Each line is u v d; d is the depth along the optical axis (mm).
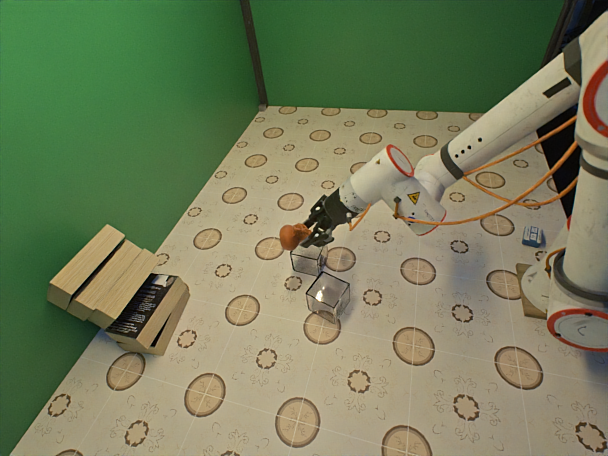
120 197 894
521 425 634
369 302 853
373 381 719
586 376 680
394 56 1363
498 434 628
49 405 755
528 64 1253
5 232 636
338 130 1450
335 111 1571
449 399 679
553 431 621
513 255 905
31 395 722
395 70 1400
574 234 516
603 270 505
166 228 1090
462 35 1247
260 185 1238
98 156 813
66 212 751
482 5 1167
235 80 1396
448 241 963
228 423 692
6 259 643
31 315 703
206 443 670
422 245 963
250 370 764
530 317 780
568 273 563
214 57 1230
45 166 694
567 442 607
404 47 1330
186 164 1150
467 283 861
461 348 748
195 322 866
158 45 956
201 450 662
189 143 1152
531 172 1131
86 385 779
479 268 888
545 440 613
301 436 661
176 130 1078
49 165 701
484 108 1407
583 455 591
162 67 983
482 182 1122
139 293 836
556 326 606
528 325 767
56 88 695
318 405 698
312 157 1329
